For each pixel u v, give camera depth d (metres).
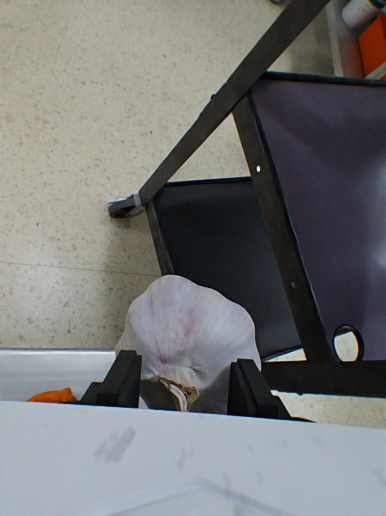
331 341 0.645
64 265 1.167
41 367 0.244
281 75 0.745
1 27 1.271
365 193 0.774
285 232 0.662
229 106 0.735
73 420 0.057
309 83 0.786
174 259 1.103
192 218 1.162
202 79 1.576
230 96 0.729
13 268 1.106
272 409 0.098
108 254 1.232
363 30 1.632
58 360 0.250
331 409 1.439
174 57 1.543
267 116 0.713
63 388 0.247
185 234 1.138
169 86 1.497
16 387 0.236
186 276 1.105
